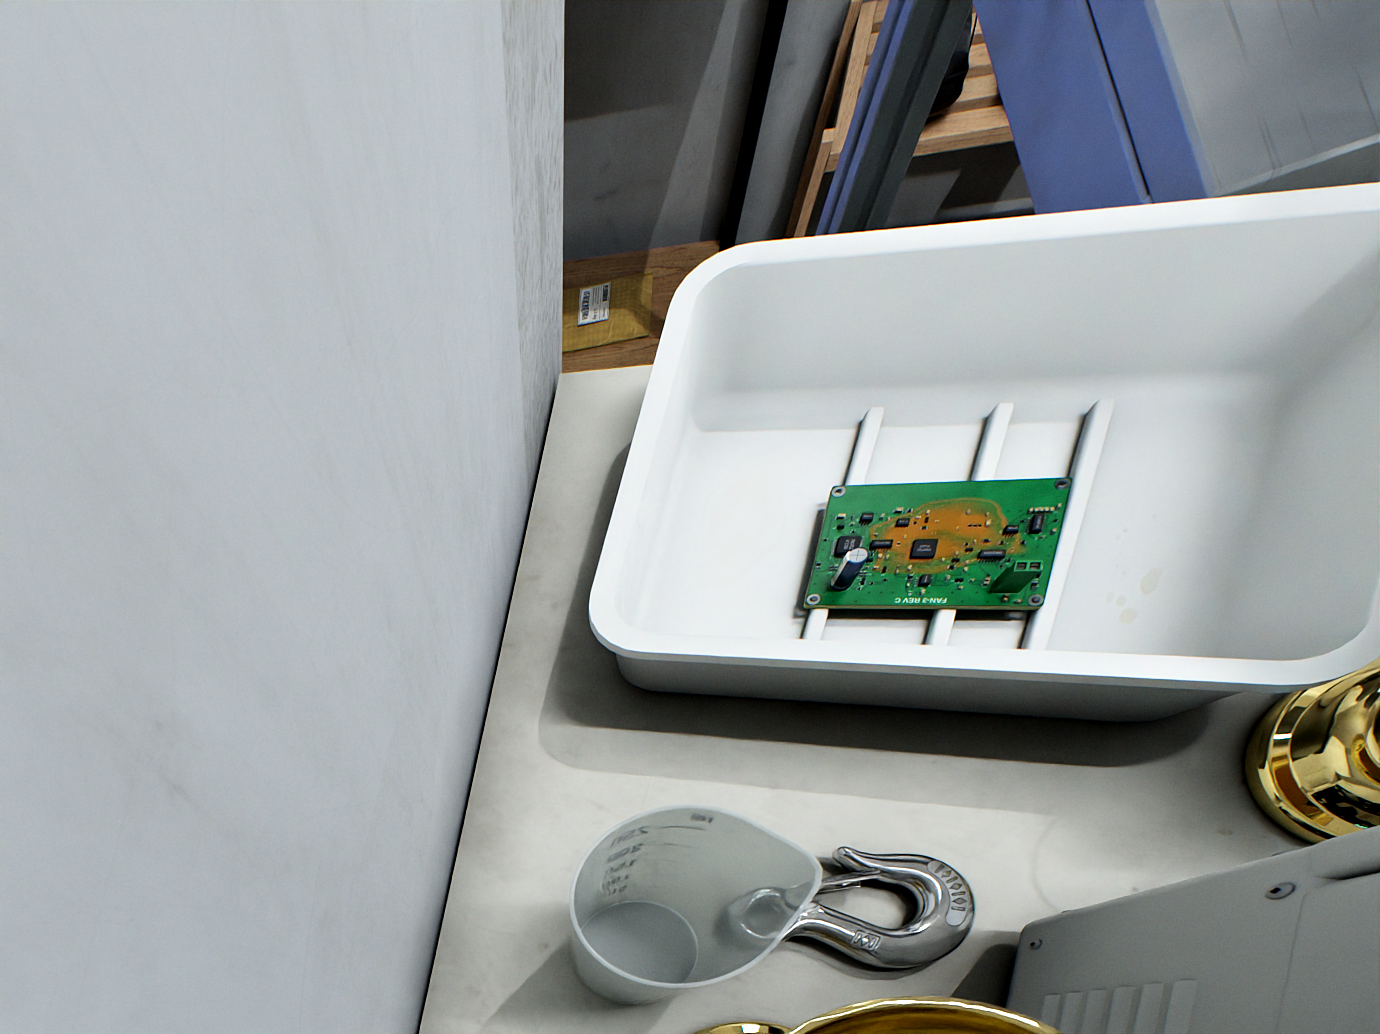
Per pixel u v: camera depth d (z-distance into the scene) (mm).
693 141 881
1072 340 206
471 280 156
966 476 225
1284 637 182
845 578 220
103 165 61
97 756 74
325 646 122
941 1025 129
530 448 252
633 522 210
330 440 109
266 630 102
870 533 224
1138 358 206
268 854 118
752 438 243
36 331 58
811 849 233
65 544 65
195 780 93
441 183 130
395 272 119
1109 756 213
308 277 94
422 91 115
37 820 68
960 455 226
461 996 260
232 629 94
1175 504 210
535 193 191
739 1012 235
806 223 803
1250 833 203
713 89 832
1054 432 219
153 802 85
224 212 76
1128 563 212
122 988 87
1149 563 211
